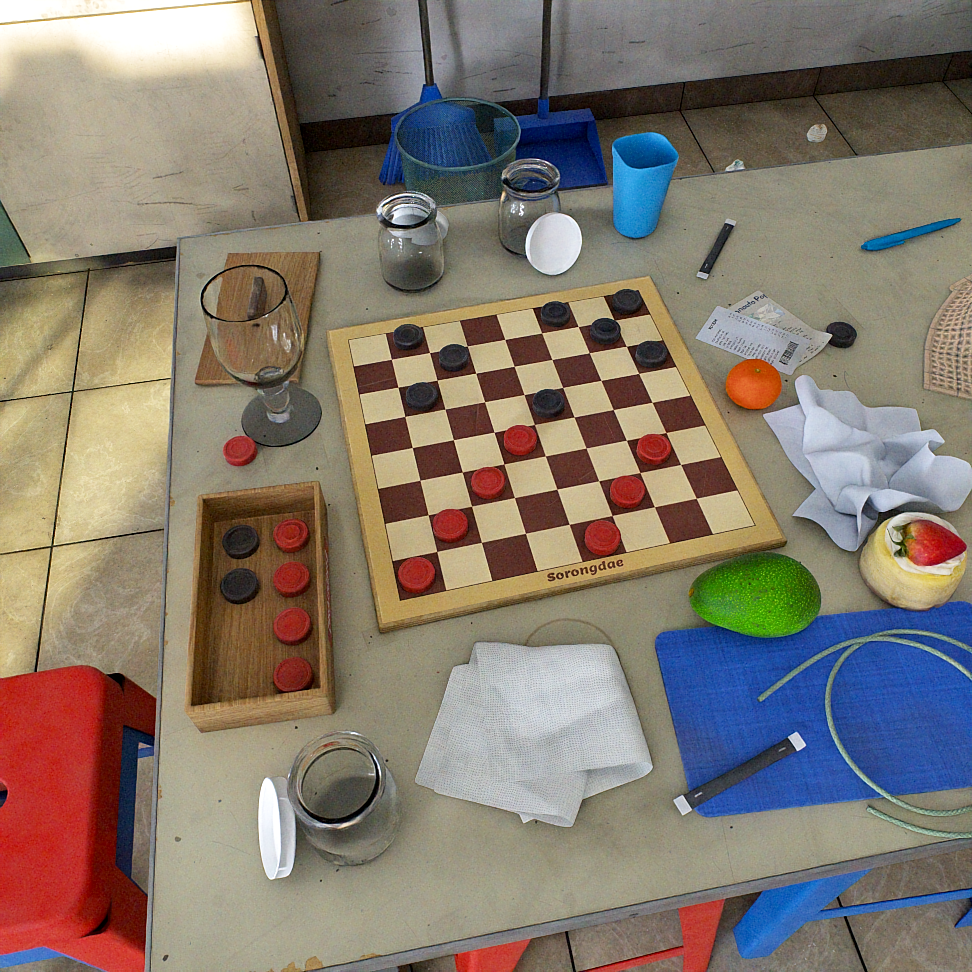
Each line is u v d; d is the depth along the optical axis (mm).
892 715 682
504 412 859
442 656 718
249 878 620
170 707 695
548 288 979
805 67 2493
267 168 1969
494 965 960
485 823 640
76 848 864
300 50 2202
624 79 2422
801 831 635
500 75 2348
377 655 719
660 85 2449
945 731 674
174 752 673
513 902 609
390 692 700
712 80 2464
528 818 641
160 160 1908
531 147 2414
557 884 616
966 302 939
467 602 736
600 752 650
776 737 672
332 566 770
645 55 2378
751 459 835
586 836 634
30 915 828
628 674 708
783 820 640
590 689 679
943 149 1128
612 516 786
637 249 1017
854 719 680
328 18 2154
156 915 606
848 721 679
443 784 655
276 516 795
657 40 2350
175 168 1929
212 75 1785
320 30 2173
